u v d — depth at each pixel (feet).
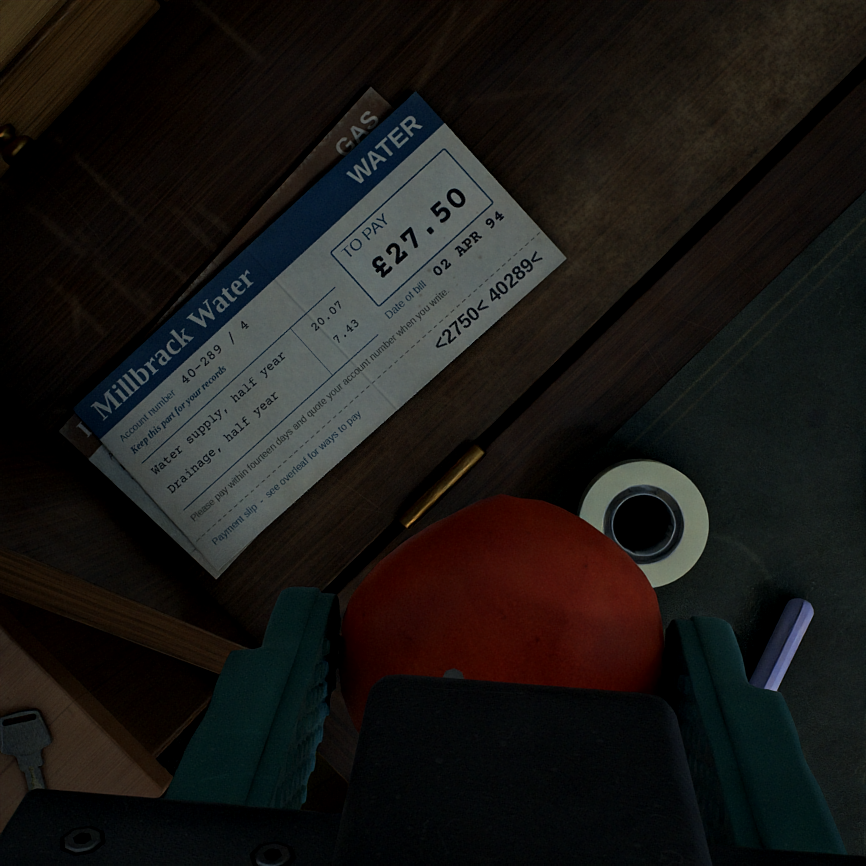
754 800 0.523
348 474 1.731
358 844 0.314
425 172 1.687
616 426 1.701
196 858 0.410
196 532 1.738
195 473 1.734
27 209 1.744
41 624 1.926
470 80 1.689
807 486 1.686
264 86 1.710
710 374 1.687
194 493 1.736
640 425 1.697
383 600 0.645
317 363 1.713
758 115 1.663
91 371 1.750
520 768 0.349
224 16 1.709
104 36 1.641
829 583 1.692
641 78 1.672
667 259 1.757
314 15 1.700
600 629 0.625
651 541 1.706
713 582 1.703
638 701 0.387
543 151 1.687
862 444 1.678
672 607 1.709
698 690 0.614
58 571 1.417
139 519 1.757
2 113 1.592
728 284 1.679
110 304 1.743
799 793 0.530
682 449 1.695
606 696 0.389
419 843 0.315
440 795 0.335
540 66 1.681
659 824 0.327
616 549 0.669
